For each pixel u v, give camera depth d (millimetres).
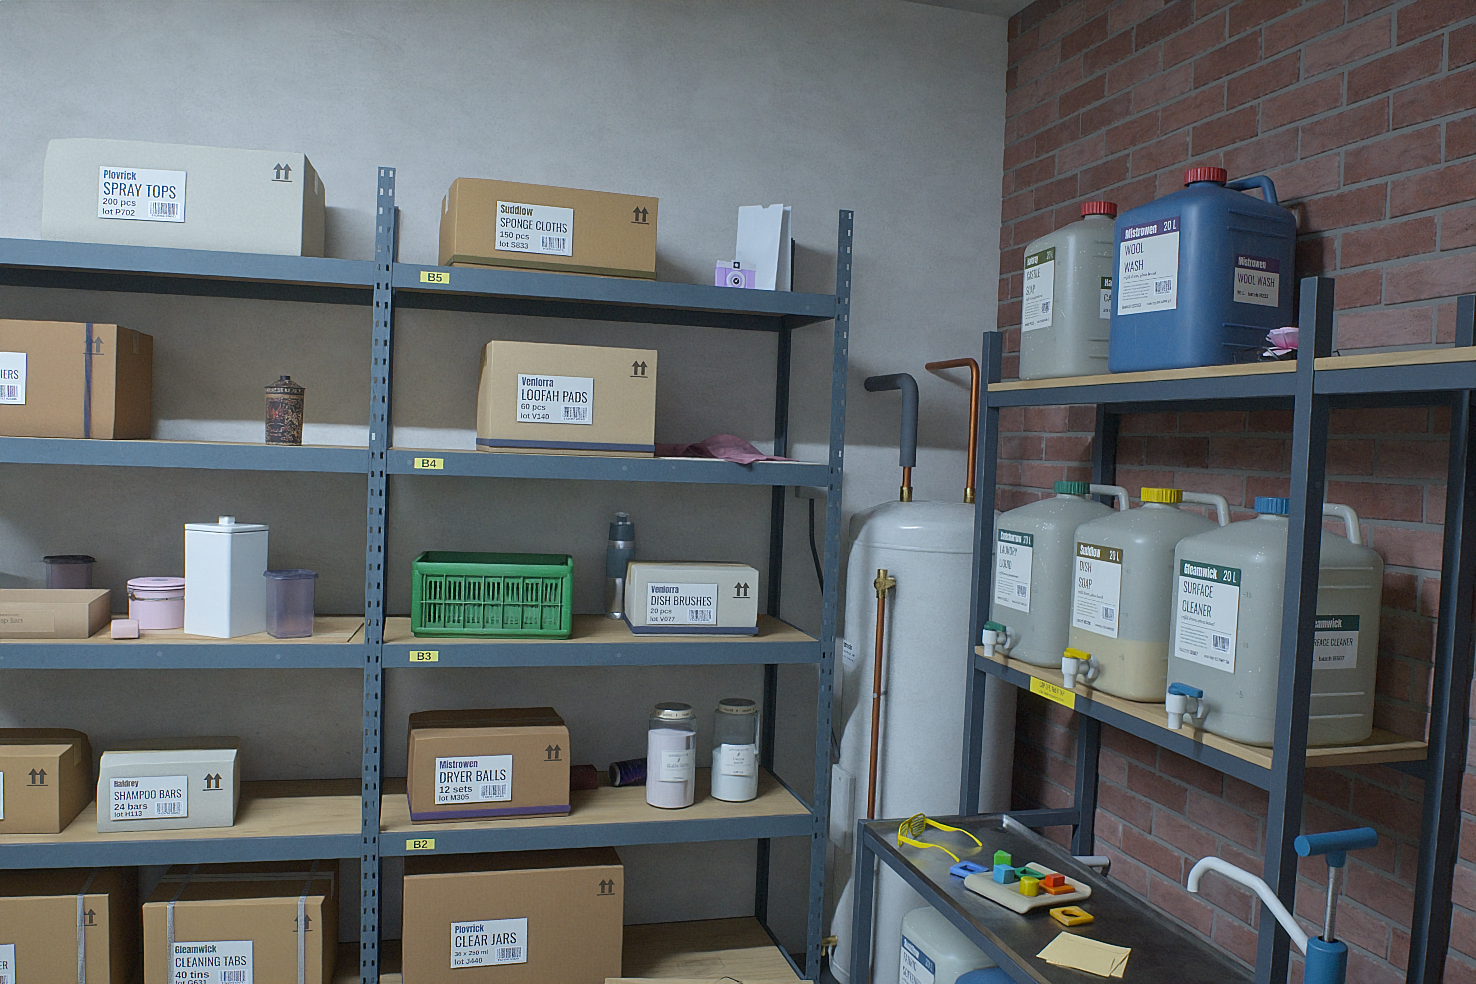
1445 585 1775
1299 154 2170
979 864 2399
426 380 2915
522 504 2995
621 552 2951
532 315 2952
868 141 3195
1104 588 2150
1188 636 1909
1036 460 3098
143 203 2339
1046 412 3046
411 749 2614
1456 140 1817
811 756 3244
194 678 2803
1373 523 1980
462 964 2579
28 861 2315
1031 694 3079
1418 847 1860
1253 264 2024
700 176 3075
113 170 2323
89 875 2496
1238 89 2334
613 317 3006
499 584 2853
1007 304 3267
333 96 2819
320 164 2819
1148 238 2096
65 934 2375
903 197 3231
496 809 2625
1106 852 2723
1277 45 2223
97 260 2295
